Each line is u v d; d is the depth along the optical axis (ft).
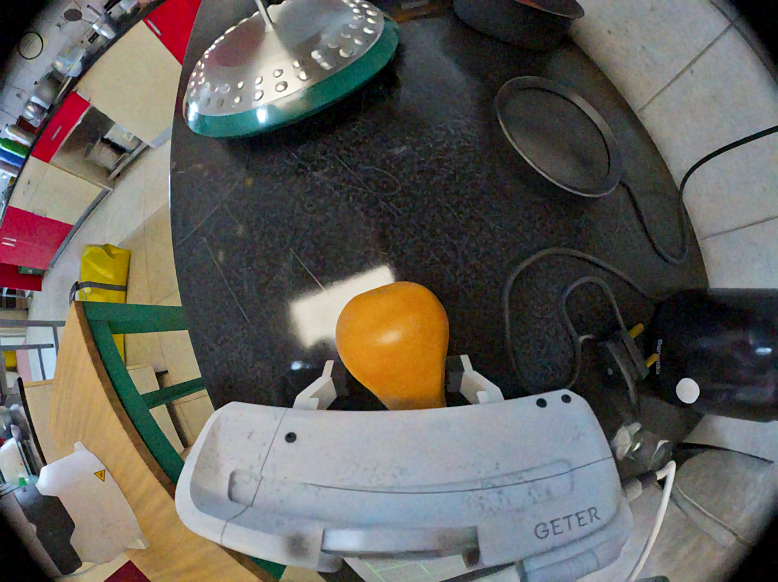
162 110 3.138
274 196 0.649
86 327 0.554
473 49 0.683
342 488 0.256
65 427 0.488
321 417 0.352
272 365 0.608
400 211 0.630
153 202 3.801
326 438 0.318
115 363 0.619
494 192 0.626
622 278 0.580
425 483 0.253
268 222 0.643
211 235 0.649
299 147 0.661
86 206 3.551
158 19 1.441
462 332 0.599
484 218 0.621
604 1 0.383
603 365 0.547
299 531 0.186
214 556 0.430
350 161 0.649
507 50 0.681
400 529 0.175
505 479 0.247
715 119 0.287
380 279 0.617
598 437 0.254
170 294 3.589
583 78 0.663
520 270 0.592
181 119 0.712
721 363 0.265
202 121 0.511
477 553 0.219
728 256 0.435
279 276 0.628
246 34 0.472
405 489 0.254
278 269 0.630
